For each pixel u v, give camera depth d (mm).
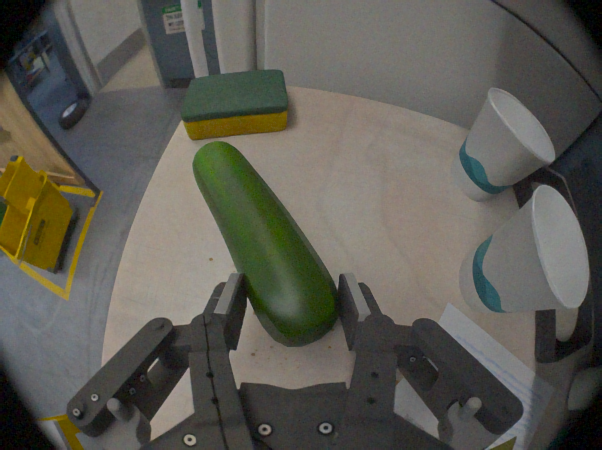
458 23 168
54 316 783
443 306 164
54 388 581
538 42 136
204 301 152
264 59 269
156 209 176
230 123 198
